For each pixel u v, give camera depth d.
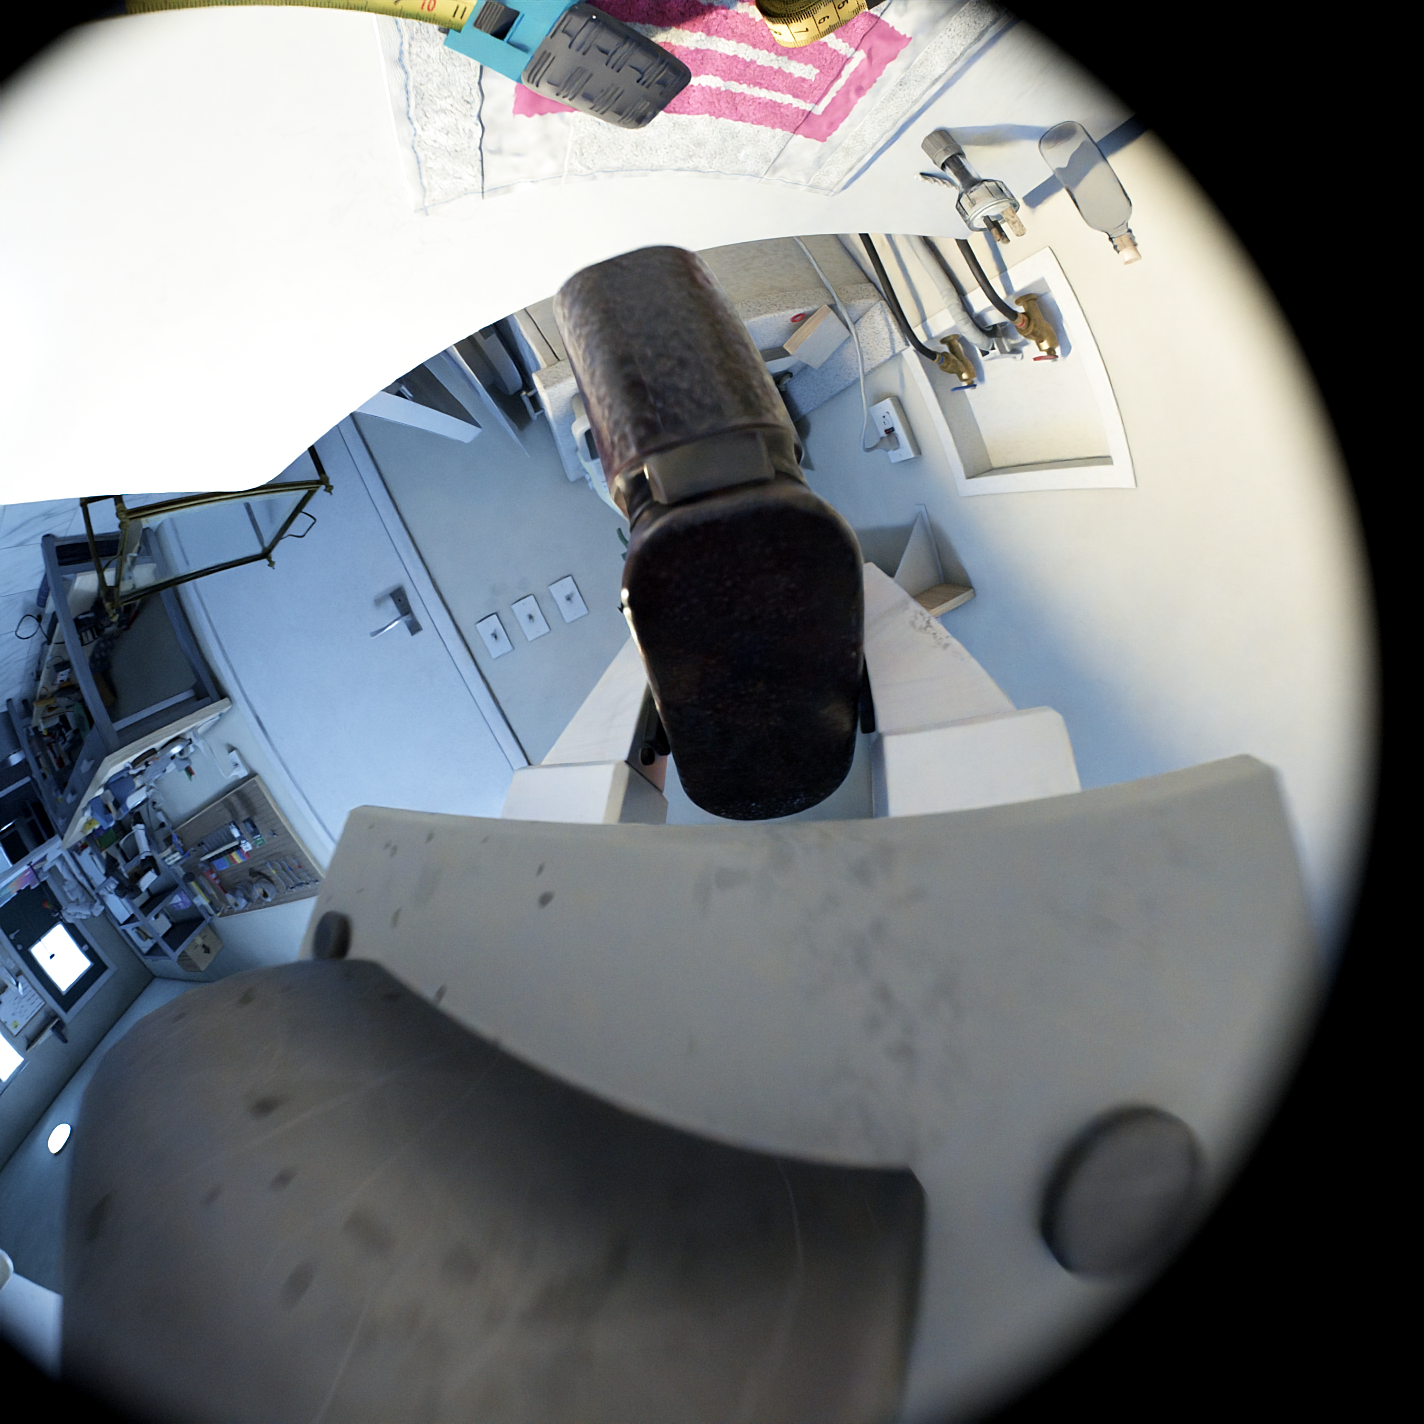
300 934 1.828
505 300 0.183
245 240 0.061
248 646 1.297
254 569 1.198
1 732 0.940
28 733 1.187
